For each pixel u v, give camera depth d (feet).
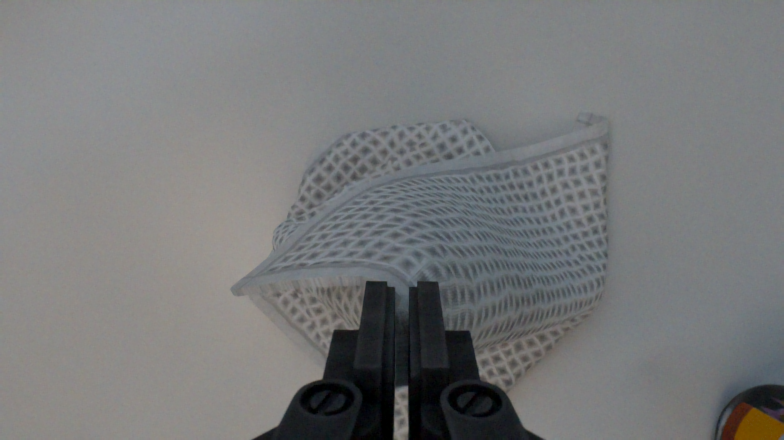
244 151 1.228
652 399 1.207
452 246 0.644
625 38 1.206
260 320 1.228
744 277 1.201
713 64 1.202
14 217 1.242
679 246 1.205
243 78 1.228
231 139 1.229
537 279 0.893
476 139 1.137
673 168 1.205
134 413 1.236
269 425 1.228
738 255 1.201
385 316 0.407
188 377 1.233
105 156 1.236
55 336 1.240
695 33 1.203
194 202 1.231
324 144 1.206
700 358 1.204
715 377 1.203
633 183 1.207
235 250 1.229
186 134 1.231
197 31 1.230
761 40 1.199
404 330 0.466
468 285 0.610
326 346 1.200
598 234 1.164
